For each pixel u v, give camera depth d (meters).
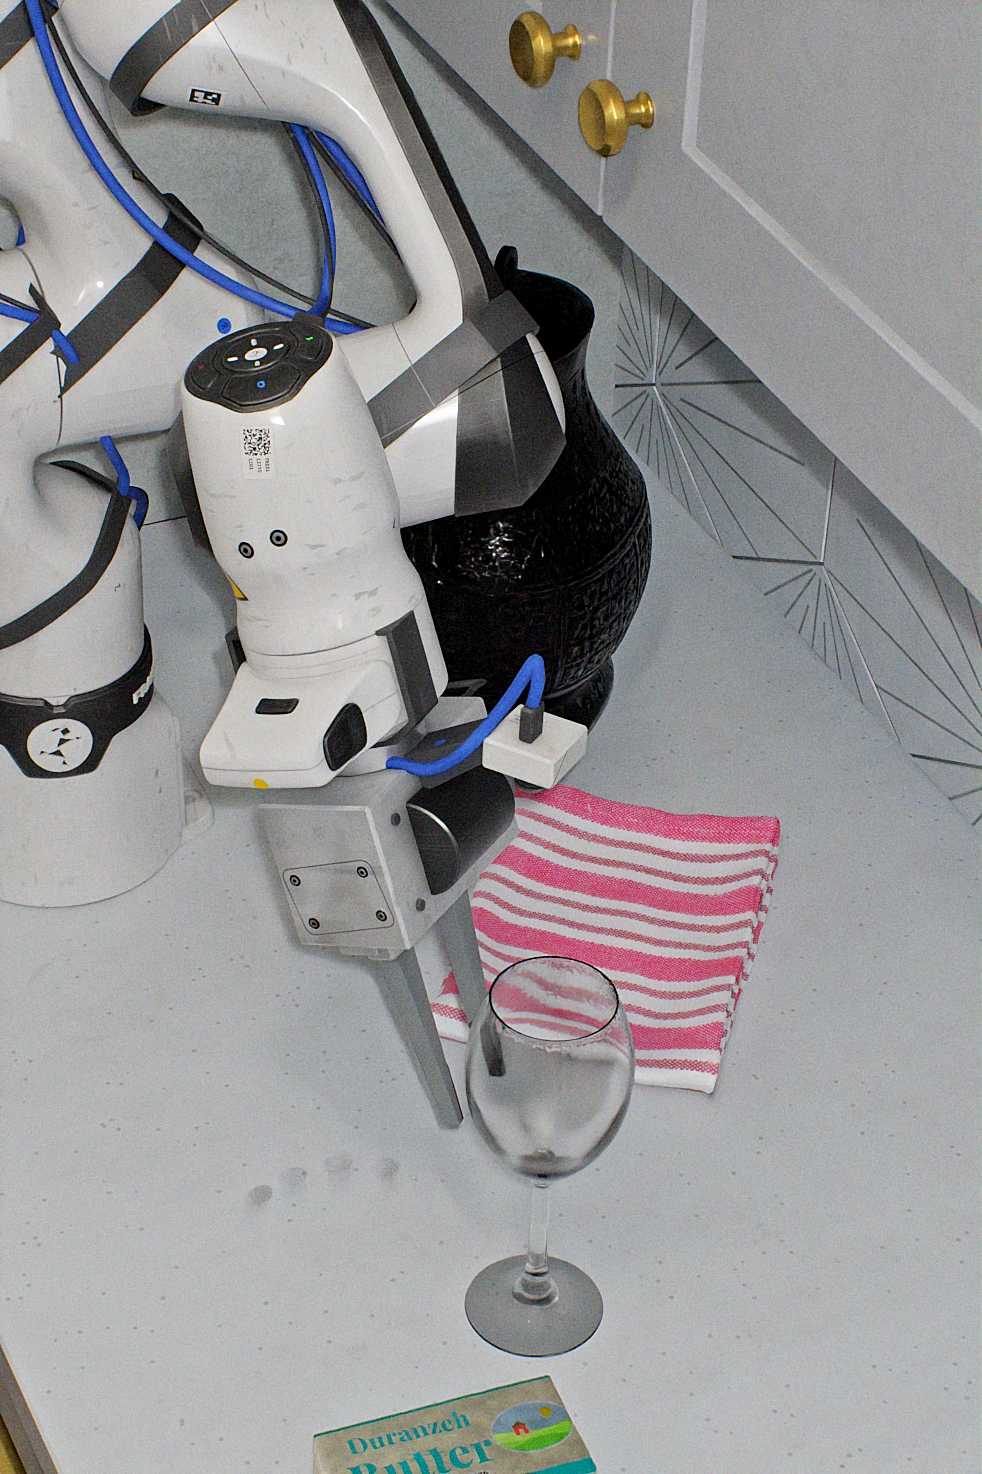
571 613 1.983
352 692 1.487
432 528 1.948
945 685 2.024
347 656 1.494
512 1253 1.730
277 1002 1.881
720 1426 1.640
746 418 2.192
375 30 1.561
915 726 2.071
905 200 1.315
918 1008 1.896
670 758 2.078
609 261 2.310
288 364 1.466
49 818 1.914
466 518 1.963
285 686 1.504
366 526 1.481
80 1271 1.708
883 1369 1.674
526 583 1.965
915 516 1.351
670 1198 1.766
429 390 1.540
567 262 2.295
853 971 1.920
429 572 1.949
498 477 1.557
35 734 1.876
